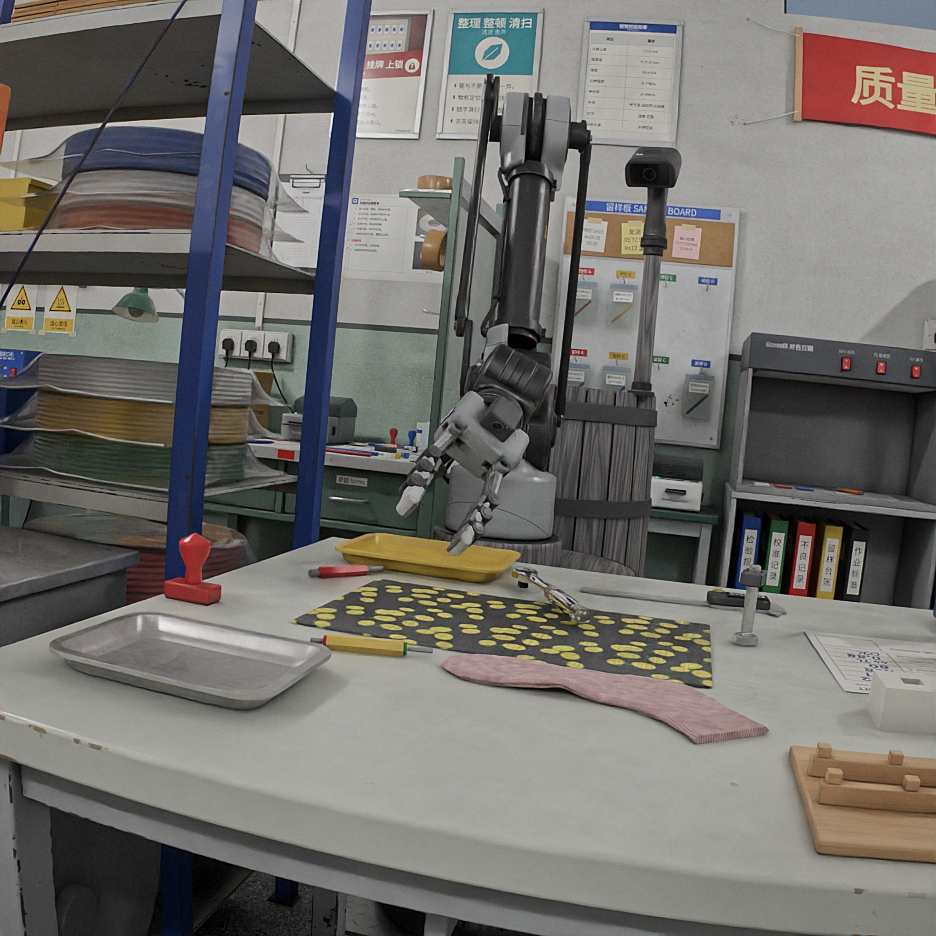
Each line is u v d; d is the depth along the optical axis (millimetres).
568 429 1606
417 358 3004
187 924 1190
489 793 457
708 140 2748
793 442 2695
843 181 2651
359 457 2414
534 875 403
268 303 3126
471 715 576
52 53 1323
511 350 1016
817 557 2485
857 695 670
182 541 786
